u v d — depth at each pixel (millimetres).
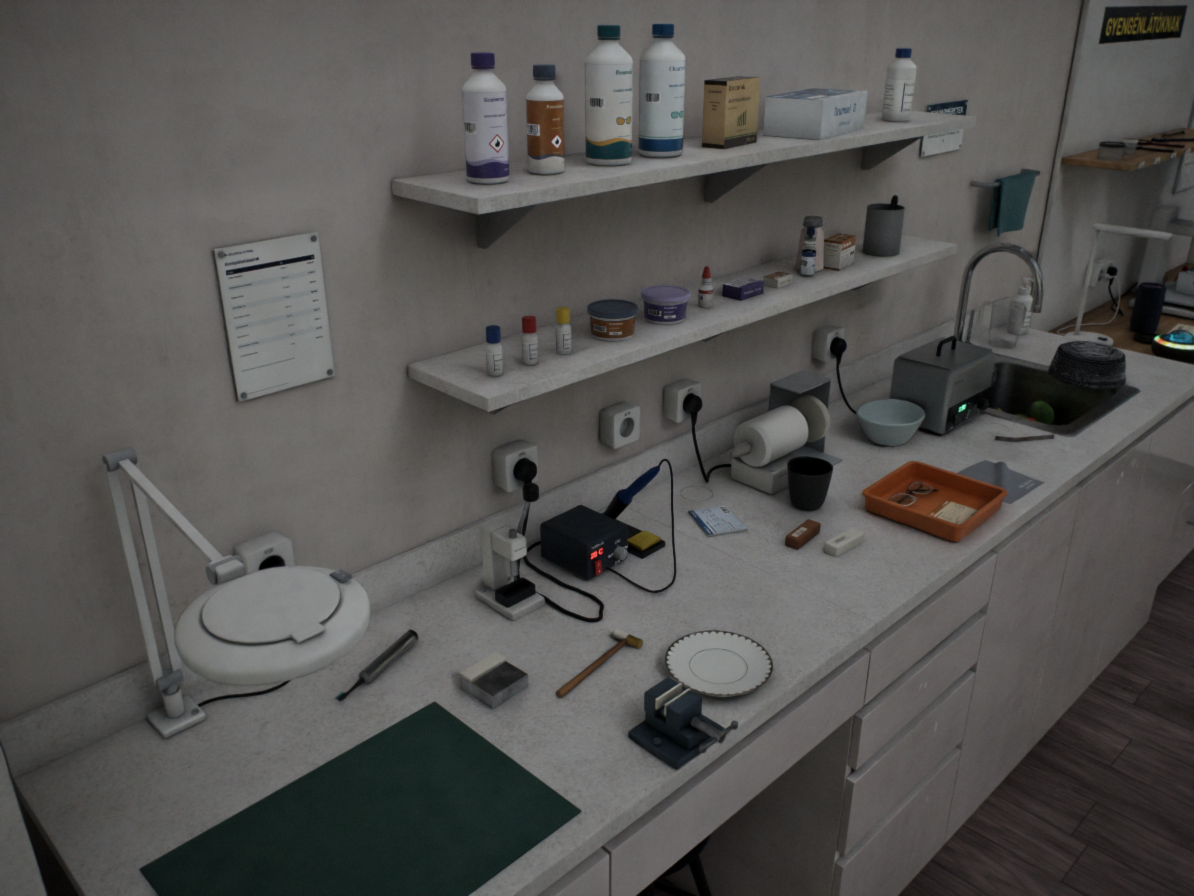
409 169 1453
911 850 2083
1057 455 2198
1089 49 2912
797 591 1696
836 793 1788
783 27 1950
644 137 1617
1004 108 2695
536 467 1732
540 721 1393
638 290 1877
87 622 1311
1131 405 2466
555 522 1763
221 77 1228
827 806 1814
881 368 2607
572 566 1731
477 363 1553
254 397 1378
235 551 1426
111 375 1240
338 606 1003
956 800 2201
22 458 1195
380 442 1560
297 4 1268
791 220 2156
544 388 1493
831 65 2095
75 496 1252
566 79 1608
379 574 1618
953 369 2234
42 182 1124
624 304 1678
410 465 1615
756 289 1895
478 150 1375
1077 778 2553
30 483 1210
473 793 1263
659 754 1321
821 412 2092
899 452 2211
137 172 1192
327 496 1519
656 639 1570
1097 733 2709
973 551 1821
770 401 2124
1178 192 3826
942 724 1988
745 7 1856
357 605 1012
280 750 1339
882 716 1753
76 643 1309
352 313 1456
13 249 1123
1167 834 2383
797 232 2185
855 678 1623
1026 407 2749
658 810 1316
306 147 1332
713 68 1844
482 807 1241
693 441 2117
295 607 993
